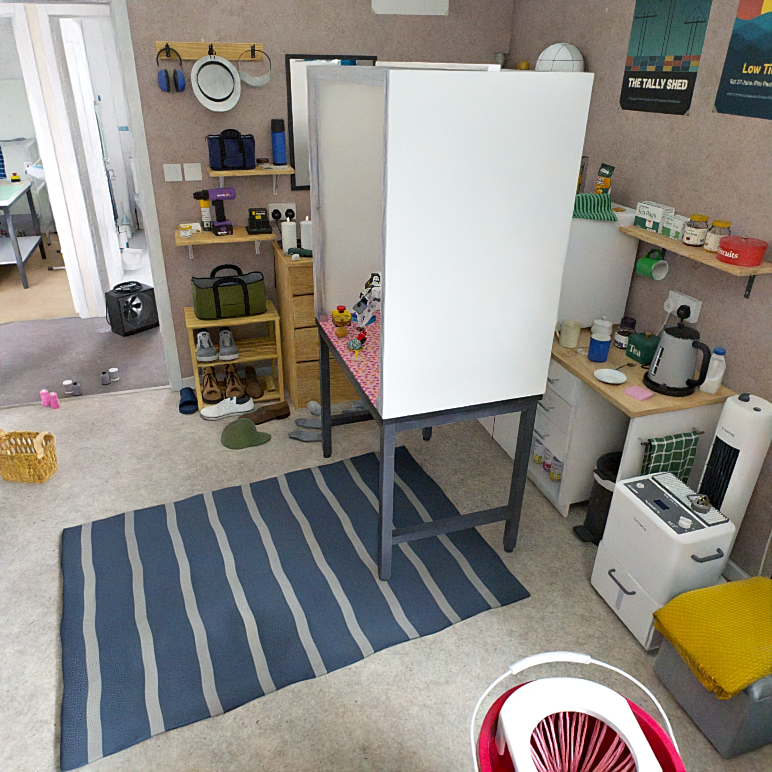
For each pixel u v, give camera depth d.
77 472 2.989
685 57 2.306
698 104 2.282
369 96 2.469
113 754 1.784
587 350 2.582
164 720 1.865
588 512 2.613
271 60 3.110
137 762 1.765
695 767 1.776
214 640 2.133
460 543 2.579
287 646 2.116
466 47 3.370
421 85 1.593
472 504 2.821
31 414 3.462
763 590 1.871
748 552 2.333
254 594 2.319
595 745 1.524
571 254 2.555
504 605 2.293
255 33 3.036
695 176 2.339
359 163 2.574
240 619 2.214
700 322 2.410
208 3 2.922
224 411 3.442
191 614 2.231
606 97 2.747
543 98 1.712
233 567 2.440
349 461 3.083
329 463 3.089
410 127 1.632
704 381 2.167
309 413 3.519
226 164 3.078
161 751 1.795
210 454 3.142
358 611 2.255
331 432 3.344
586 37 2.819
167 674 2.011
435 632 2.178
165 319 3.516
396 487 2.912
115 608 2.248
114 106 6.546
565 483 2.655
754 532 2.295
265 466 3.058
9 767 1.745
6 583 2.355
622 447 2.664
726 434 2.064
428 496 2.851
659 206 2.419
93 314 4.751
